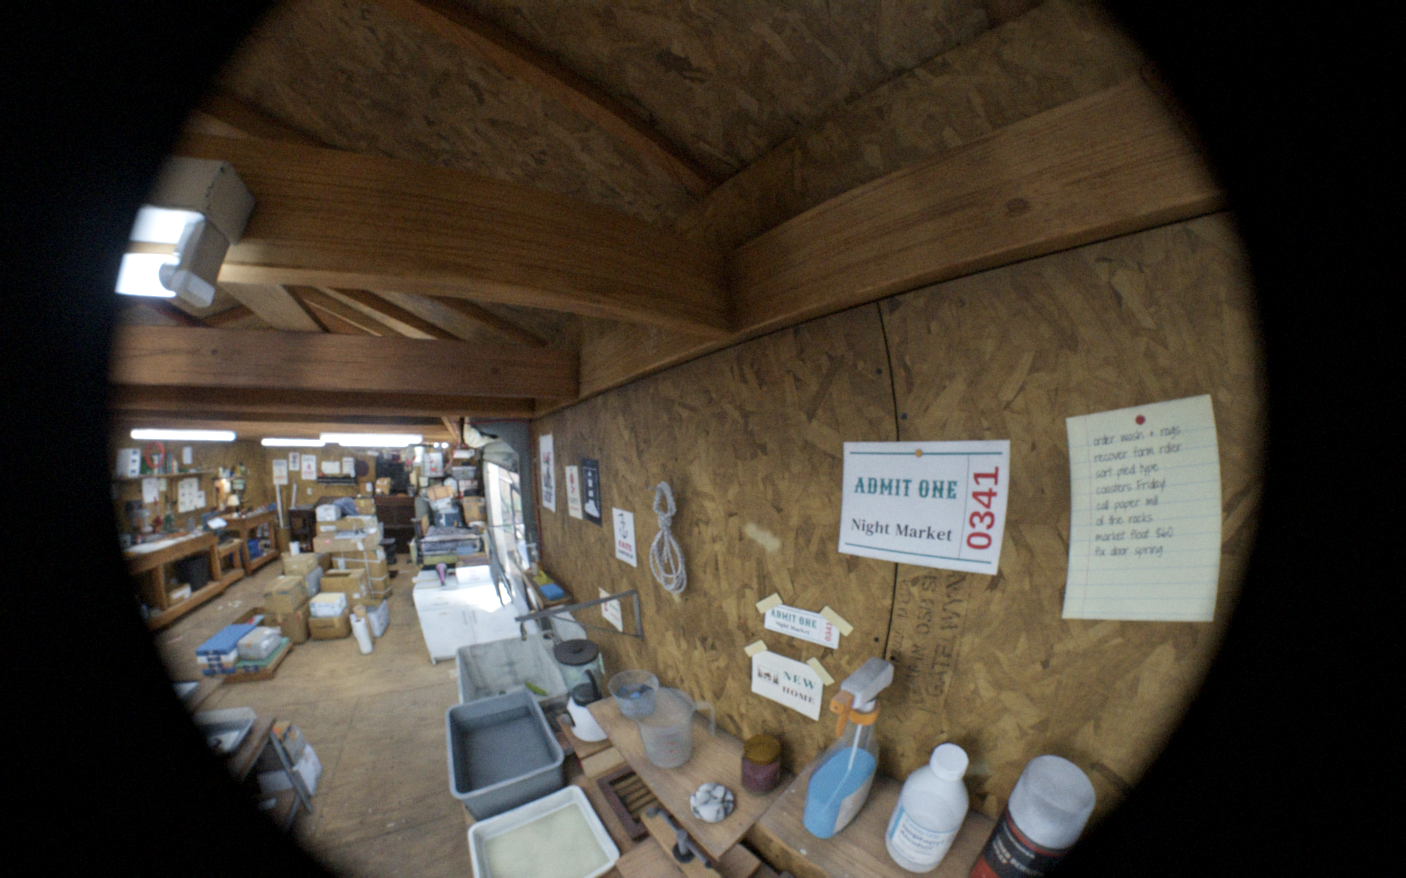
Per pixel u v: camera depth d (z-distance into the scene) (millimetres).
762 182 457
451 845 433
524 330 1423
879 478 323
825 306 355
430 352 646
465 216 229
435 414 1082
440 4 183
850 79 297
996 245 186
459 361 699
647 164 557
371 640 1628
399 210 184
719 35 283
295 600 1317
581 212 316
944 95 206
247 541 1871
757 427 471
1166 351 87
